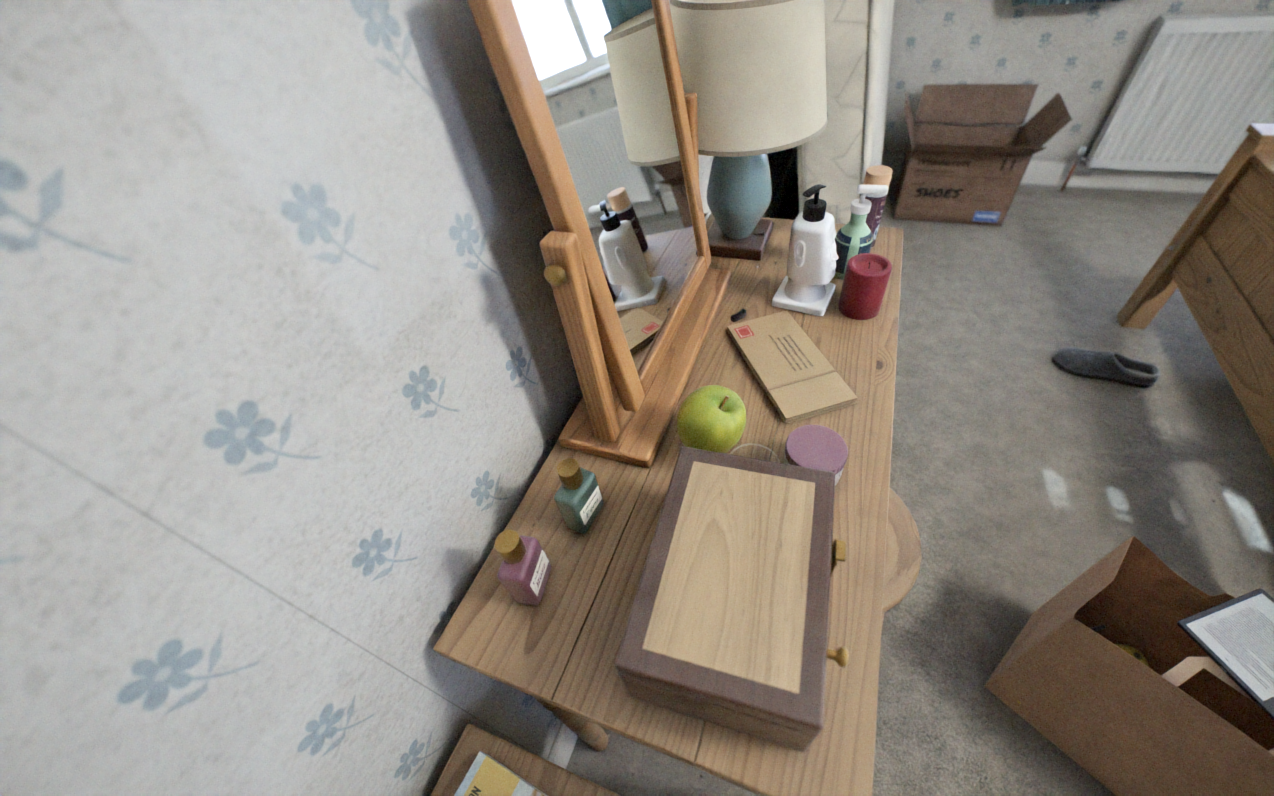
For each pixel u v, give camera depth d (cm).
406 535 50.7
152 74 26.5
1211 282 143.8
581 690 50.6
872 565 56.2
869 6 120.1
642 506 64.5
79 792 29.3
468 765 61.4
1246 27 187.5
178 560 31.9
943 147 209.8
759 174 90.8
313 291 36.9
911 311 197.5
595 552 60.8
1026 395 163.4
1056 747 101.6
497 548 50.5
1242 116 204.4
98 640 28.8
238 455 34.1
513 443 66.3
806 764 44.7
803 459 60.9
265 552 37.2
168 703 32.9
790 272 84.8
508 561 51.5
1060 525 132.8
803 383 74.4
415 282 45.7
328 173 36.3
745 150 78.2
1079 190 246.0
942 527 135.7
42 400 24.9
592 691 50.4
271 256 33.7
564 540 62.3
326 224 36.8
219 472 33.2
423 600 55.1
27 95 22.7
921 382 171.8
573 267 49.0
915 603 123.2
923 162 224.0
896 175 272.6
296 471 38.3
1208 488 135.5
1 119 22.1
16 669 25.9
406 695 55.5
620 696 49.9
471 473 59.0
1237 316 132.3
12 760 26.4
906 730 106.0
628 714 48.7
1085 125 231.3
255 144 31.6
